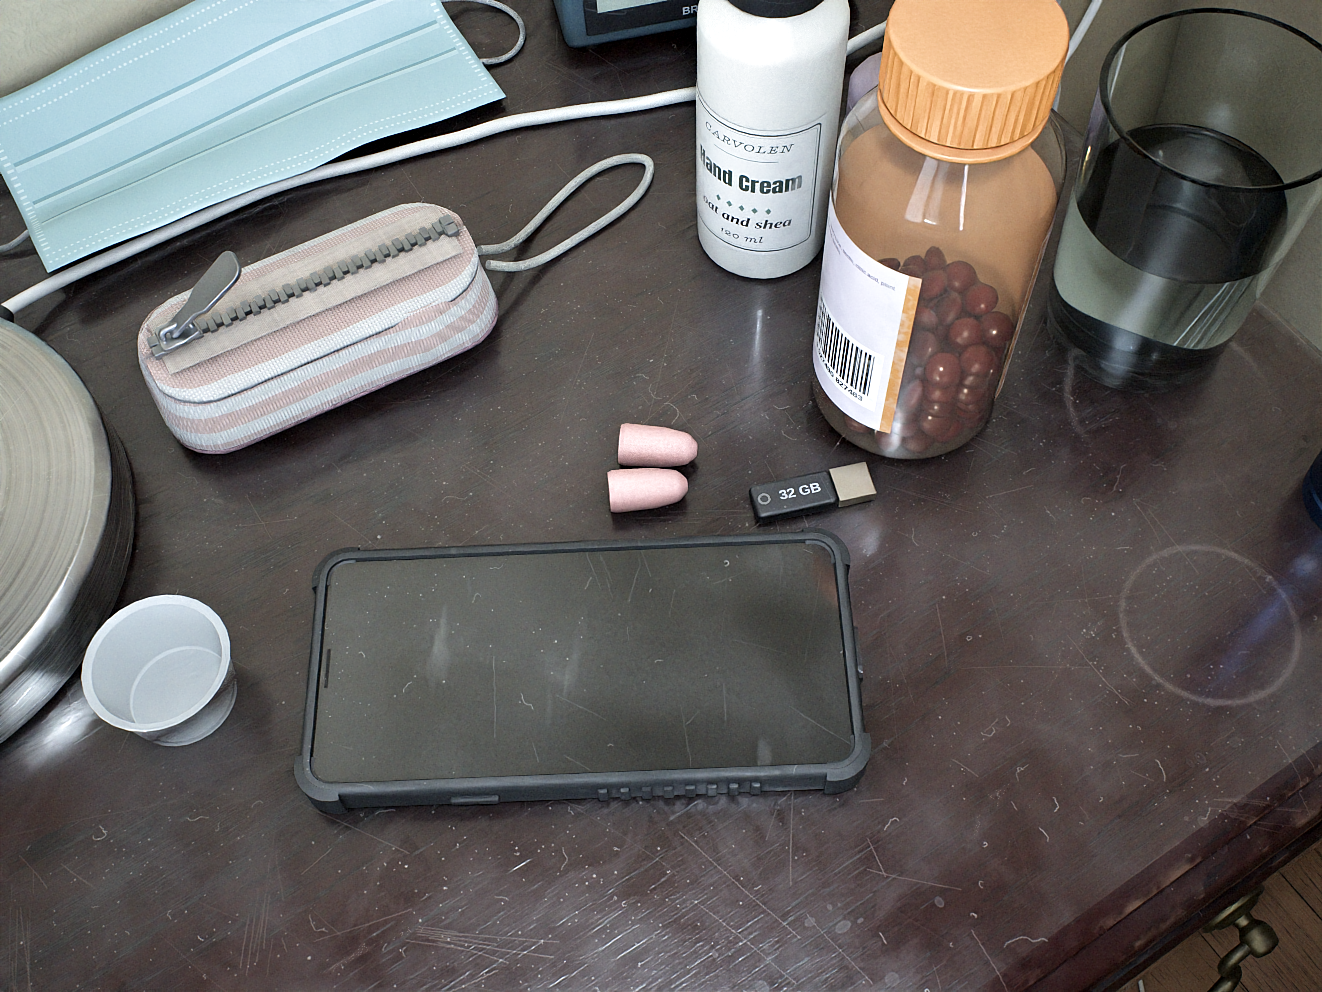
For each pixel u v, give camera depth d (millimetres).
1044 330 485
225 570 449
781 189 459
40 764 419
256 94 549
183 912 396
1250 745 410
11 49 528
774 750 400
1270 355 477
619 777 396
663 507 455
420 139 538
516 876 398
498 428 472
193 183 515
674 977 383
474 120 542
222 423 454
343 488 462
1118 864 394
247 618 440
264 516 458
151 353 448
